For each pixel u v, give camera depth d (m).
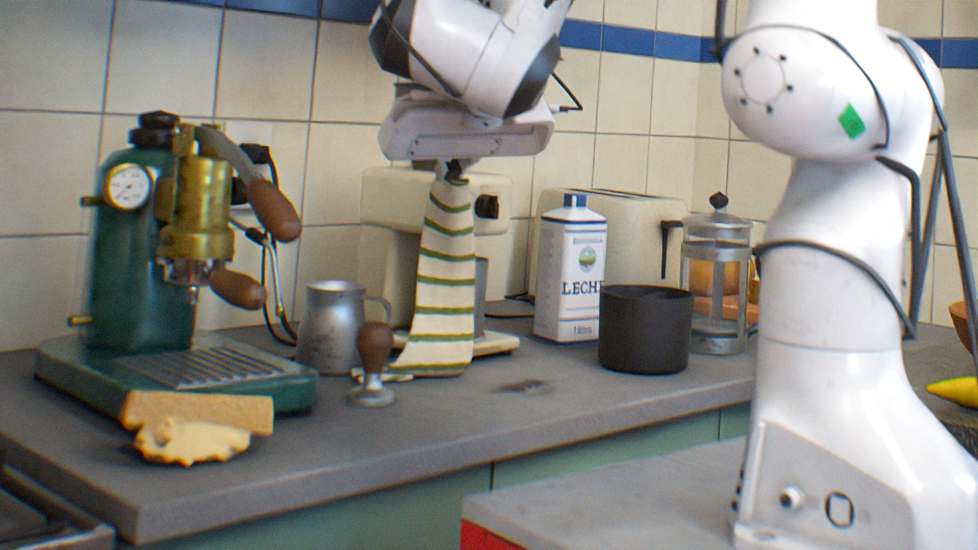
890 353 0.890
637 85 2.284
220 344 1.317
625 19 2.261
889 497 0.812
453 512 1.170
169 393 1.027
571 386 1.400
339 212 1.775
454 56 1.152
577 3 2.163
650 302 1.481
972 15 2.047
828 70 0.831
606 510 0.914
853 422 0.849
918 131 0.942
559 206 1.924
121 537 0.943
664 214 1.855
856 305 0.876
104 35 1.516
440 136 1.324
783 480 0.861
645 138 2.298
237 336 1.568
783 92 0.830
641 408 1.352
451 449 1.144
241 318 1.652
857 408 0.856
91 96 1.502
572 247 1.636
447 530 1.164
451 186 1.369
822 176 0.953
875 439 0.838
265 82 1.686
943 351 1.766
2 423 1.114
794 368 0.879
